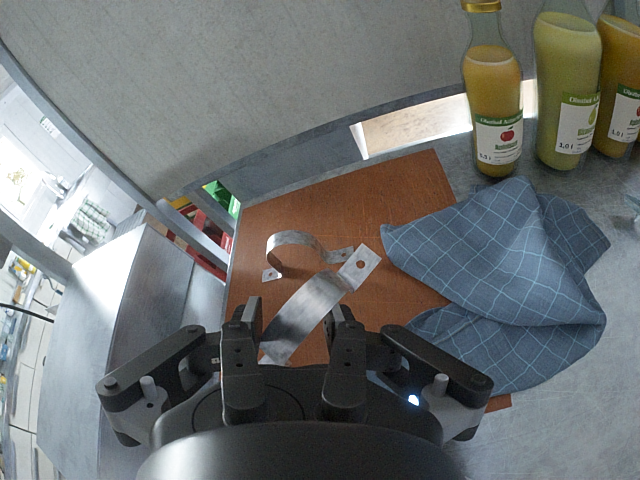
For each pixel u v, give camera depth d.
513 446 0.182
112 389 0.068
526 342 0.225
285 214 0.455
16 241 0.384
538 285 0.211
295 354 0.322
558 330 0.215
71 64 0.327
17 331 1.025
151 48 0.355
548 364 0.200
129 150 0.525
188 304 0.451
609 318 0.192
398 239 0.320
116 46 0.332
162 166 0.574
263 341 0.151
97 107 0.422
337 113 0.500
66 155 2.111
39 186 1.789
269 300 0.379
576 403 0.172
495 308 0.237
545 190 0.295
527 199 0.261
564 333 0.210
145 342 0.348
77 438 0.232
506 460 0.178
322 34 0.375
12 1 0.139
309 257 0.390
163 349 0.097
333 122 0.579
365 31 0.371
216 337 0.121
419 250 0.304
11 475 0.507
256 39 0.375
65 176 2.098
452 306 0.271
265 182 0.899
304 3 0.331
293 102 0.478
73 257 1.635
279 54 0.401
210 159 0.573
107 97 0.411
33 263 0.438
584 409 0.165
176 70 0.400
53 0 0.202
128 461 0.243
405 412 0.073
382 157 0.438
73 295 0.427
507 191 0.281
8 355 0.962
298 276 0.380
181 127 0.499
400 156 0.424
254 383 0.073
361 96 0.471
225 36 0.364
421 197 0.367
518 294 0.221
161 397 0.079
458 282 0.268
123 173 0.575
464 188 0.348
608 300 0.201
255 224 0.472
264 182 0.899
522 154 0.335
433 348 0.108
